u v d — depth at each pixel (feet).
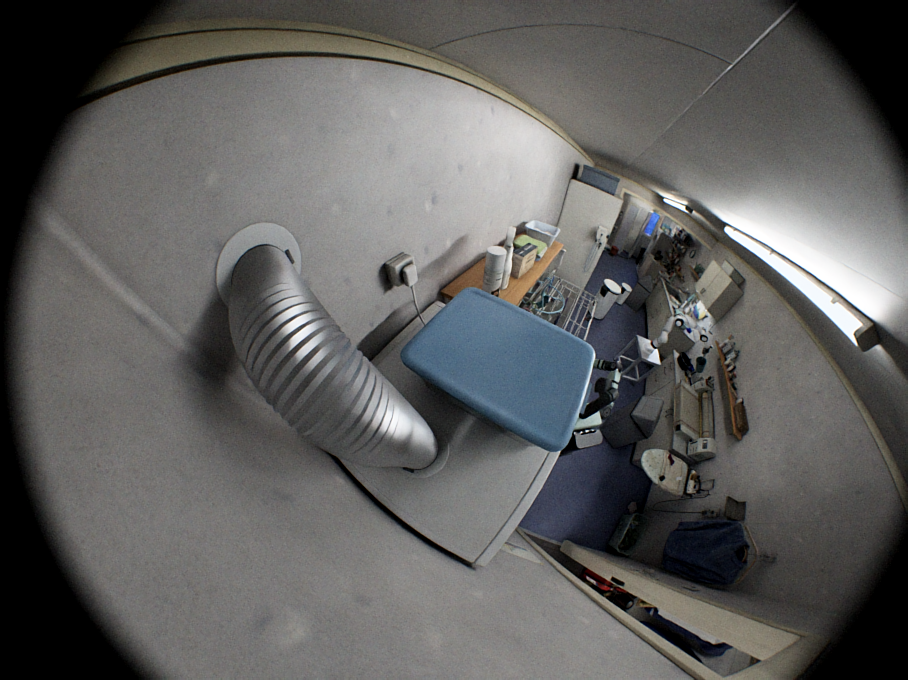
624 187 7.256
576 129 1.809
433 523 1.073
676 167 1.104
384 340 1.966
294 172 0.454
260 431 0.632
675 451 3.789
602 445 6.455
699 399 4.306
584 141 2.550
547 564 1.481
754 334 2.343
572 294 7.838
